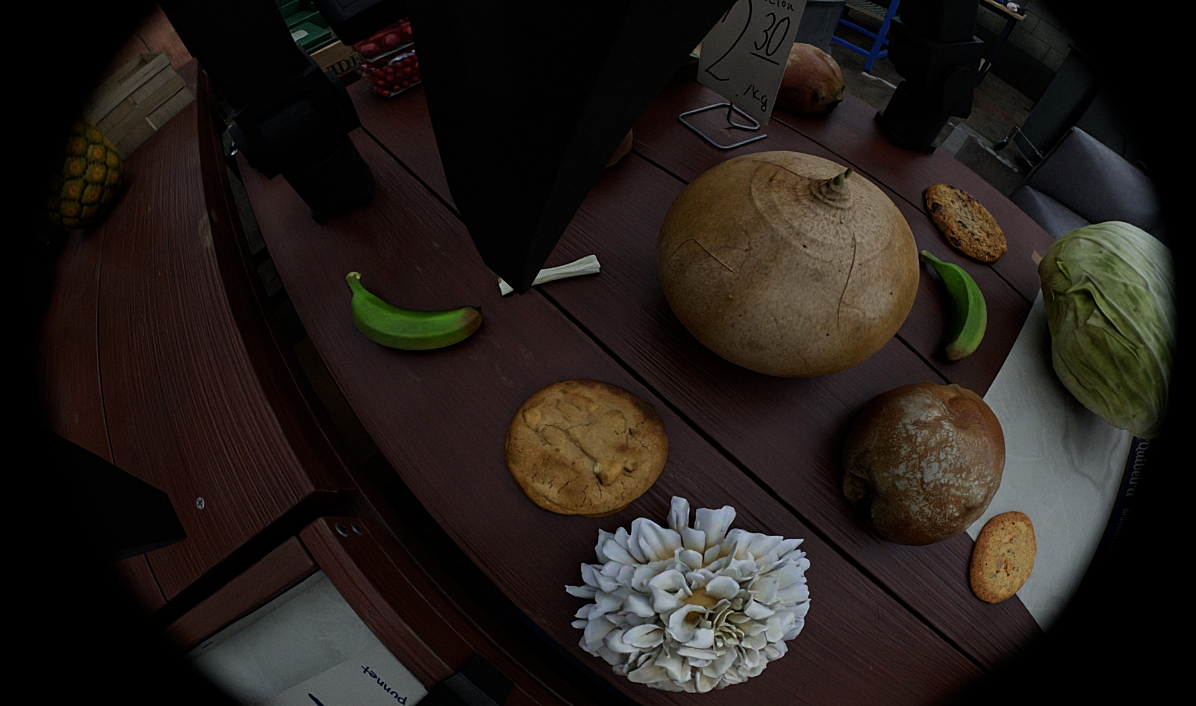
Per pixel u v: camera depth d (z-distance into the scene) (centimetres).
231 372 17.5
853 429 20.0
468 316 23.6
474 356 24.2
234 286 21.7
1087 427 19.4
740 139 33.1
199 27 10.8
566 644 16.5
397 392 23.2
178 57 138.7
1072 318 17.7
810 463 20.7
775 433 21.6
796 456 20.9
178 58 139.2
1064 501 17.1
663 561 16.5
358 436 81.5
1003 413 21.0
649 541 16.5
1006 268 26.7
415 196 30.6
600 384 22.6
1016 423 20.5
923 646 14.3
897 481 16.0
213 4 10.3
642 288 26.1
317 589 14.2
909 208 29.5
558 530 19.5
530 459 20.5
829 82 31.7
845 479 19.3
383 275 27.1
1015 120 186.4
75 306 20.3
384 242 28.5
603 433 20.9
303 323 25.5
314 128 21.1
